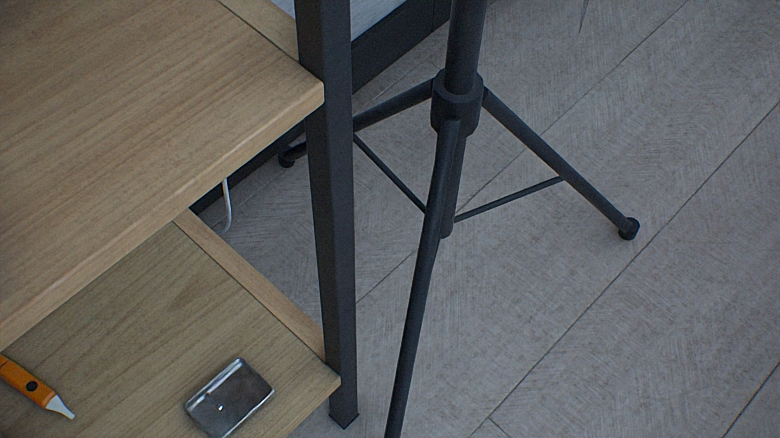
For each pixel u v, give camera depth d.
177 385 0.835
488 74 1.239
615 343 1.024
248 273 0.900
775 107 1.221
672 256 1.089
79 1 0.527
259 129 0.480
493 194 1.131
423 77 1.233
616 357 1.015
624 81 1.239
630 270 1.077
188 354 0.852
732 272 1.079
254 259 1.071
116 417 0.816
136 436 0.807
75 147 0.470
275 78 0.500
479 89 0.763
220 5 0.529
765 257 1.092
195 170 0.464
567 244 1.094
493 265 1.075
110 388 0.831
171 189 0.458
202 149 0.472
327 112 0.523
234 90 0.494
